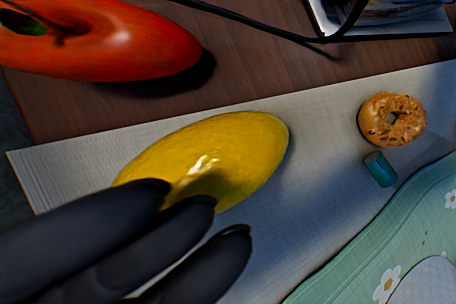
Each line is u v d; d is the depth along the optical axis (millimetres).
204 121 71
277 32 141
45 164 76
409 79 208
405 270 154
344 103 156
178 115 106
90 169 81
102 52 65
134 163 51
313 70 157
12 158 73
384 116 151
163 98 104
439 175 199
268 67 138
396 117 185
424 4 183
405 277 150
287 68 145
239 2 136
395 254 152
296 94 138
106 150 85
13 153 73
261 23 136
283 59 145
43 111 83
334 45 173
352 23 110
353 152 151
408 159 182
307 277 116
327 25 158
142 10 79
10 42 55
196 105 111
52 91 85
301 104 137
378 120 143
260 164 65
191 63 97
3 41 55
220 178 53
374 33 186
